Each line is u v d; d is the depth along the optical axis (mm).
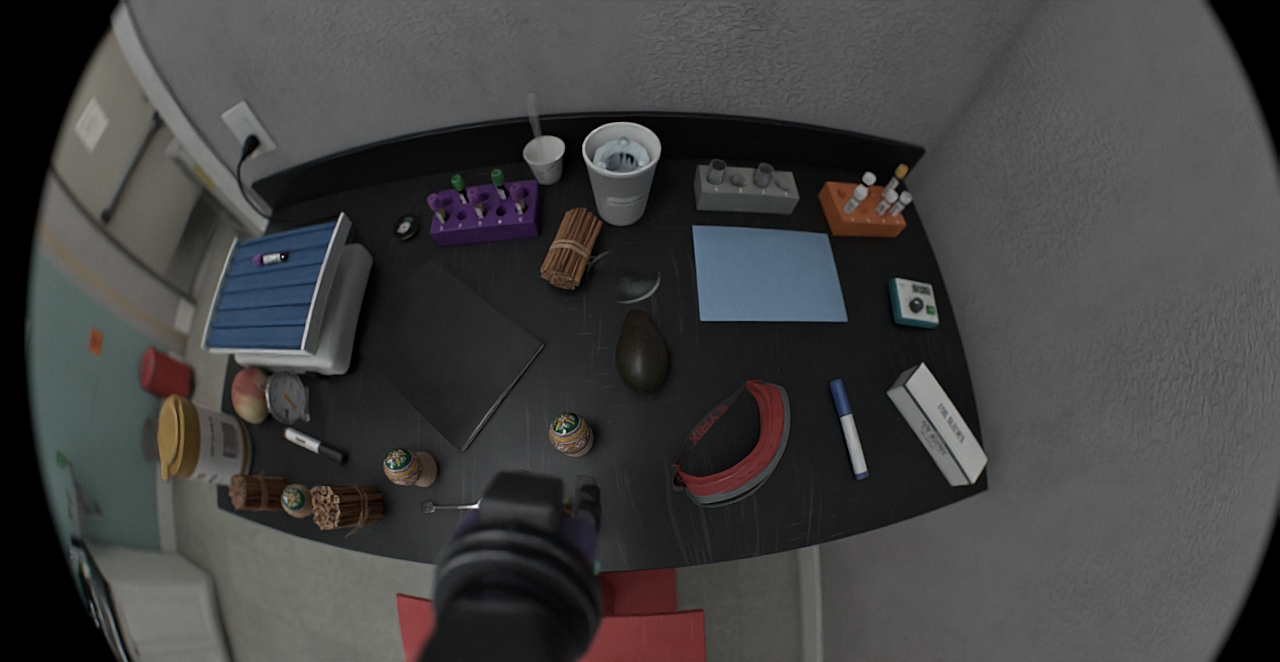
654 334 457
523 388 476
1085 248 316
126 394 613
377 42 334
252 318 348
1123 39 133
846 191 589
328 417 428
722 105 539
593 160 477
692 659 409
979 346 549
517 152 575
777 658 1103
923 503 464
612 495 443
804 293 550
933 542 624
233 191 437
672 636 419
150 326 855
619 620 422
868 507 459
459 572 114
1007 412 480
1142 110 157
